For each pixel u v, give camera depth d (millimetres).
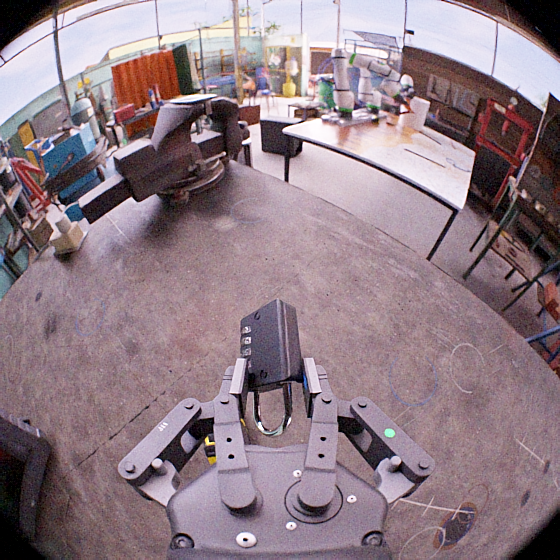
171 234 483
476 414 242
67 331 334
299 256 438
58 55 680
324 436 83
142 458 68
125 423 252
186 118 428
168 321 357
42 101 1920
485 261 1717
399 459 69
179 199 540
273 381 139
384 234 478
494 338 318
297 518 51
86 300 378
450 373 292
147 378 298
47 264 447
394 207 2129
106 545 102
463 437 225
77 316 355
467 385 275
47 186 700
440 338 330
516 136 1483
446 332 336
